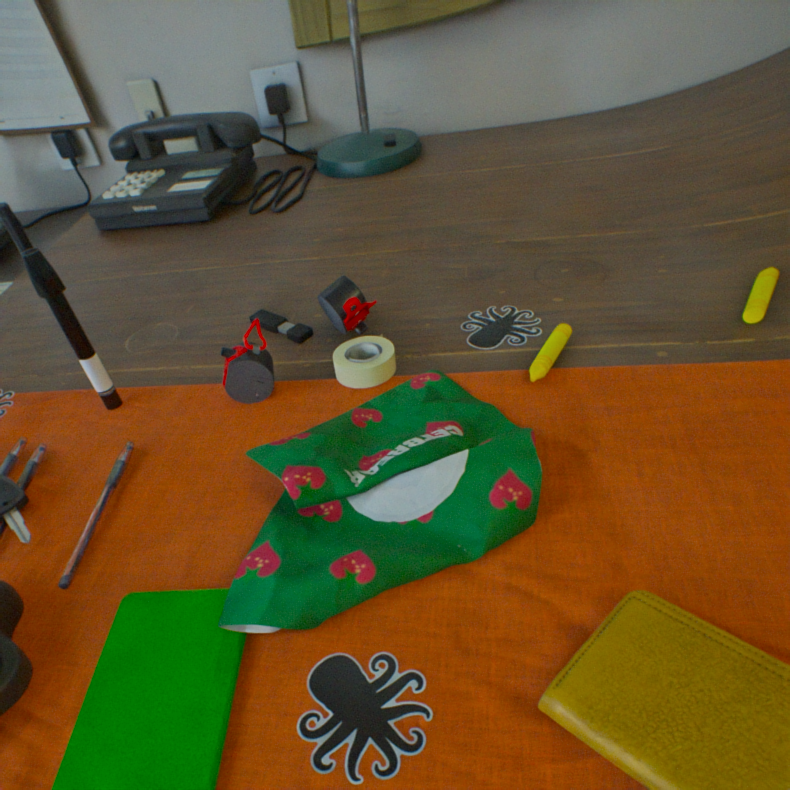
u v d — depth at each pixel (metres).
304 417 0.492
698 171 0.695
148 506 0.448
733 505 0.362
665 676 0.277
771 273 0.502
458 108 0.950
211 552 0.405
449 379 0.490
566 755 0.280
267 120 0.996
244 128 0.854
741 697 0.264
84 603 0.392
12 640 0.356
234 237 0.785
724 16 0.860
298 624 0.336
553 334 0.493
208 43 0.938
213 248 0.771
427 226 0.711
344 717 0.310
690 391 0.438
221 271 0.718
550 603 0.337
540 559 0.358
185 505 0.442
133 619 0.367
